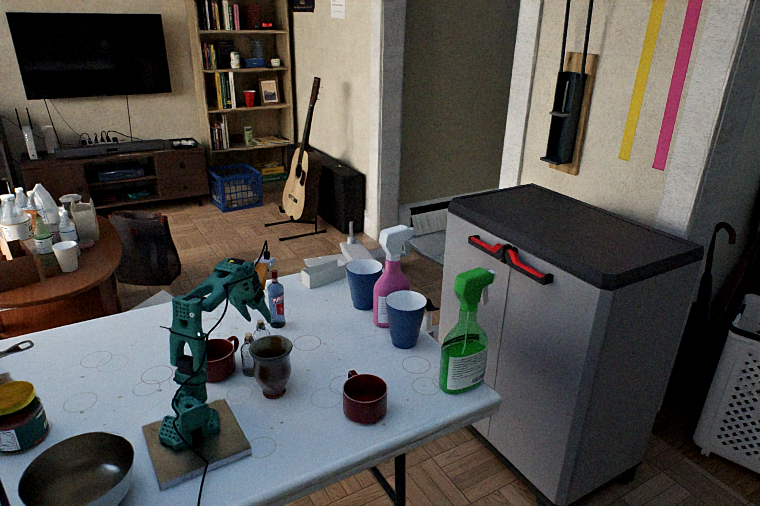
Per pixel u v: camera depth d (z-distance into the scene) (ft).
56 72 12.398
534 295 5.133
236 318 4.656
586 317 4.634
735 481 6.231
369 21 10.887
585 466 5.373
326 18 12.485
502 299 5.551
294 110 15.282
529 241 5.070
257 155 15.873
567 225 5.412
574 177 7.194
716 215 6.099
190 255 11.453
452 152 12.880
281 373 3.602
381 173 11.723
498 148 13.579
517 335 5.459
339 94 12.668
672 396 7.428
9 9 11.879
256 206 14.239
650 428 5.842
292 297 5.009
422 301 4.300
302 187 12.151
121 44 12.838
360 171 12.509
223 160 15.418
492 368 5.929
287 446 3.324
